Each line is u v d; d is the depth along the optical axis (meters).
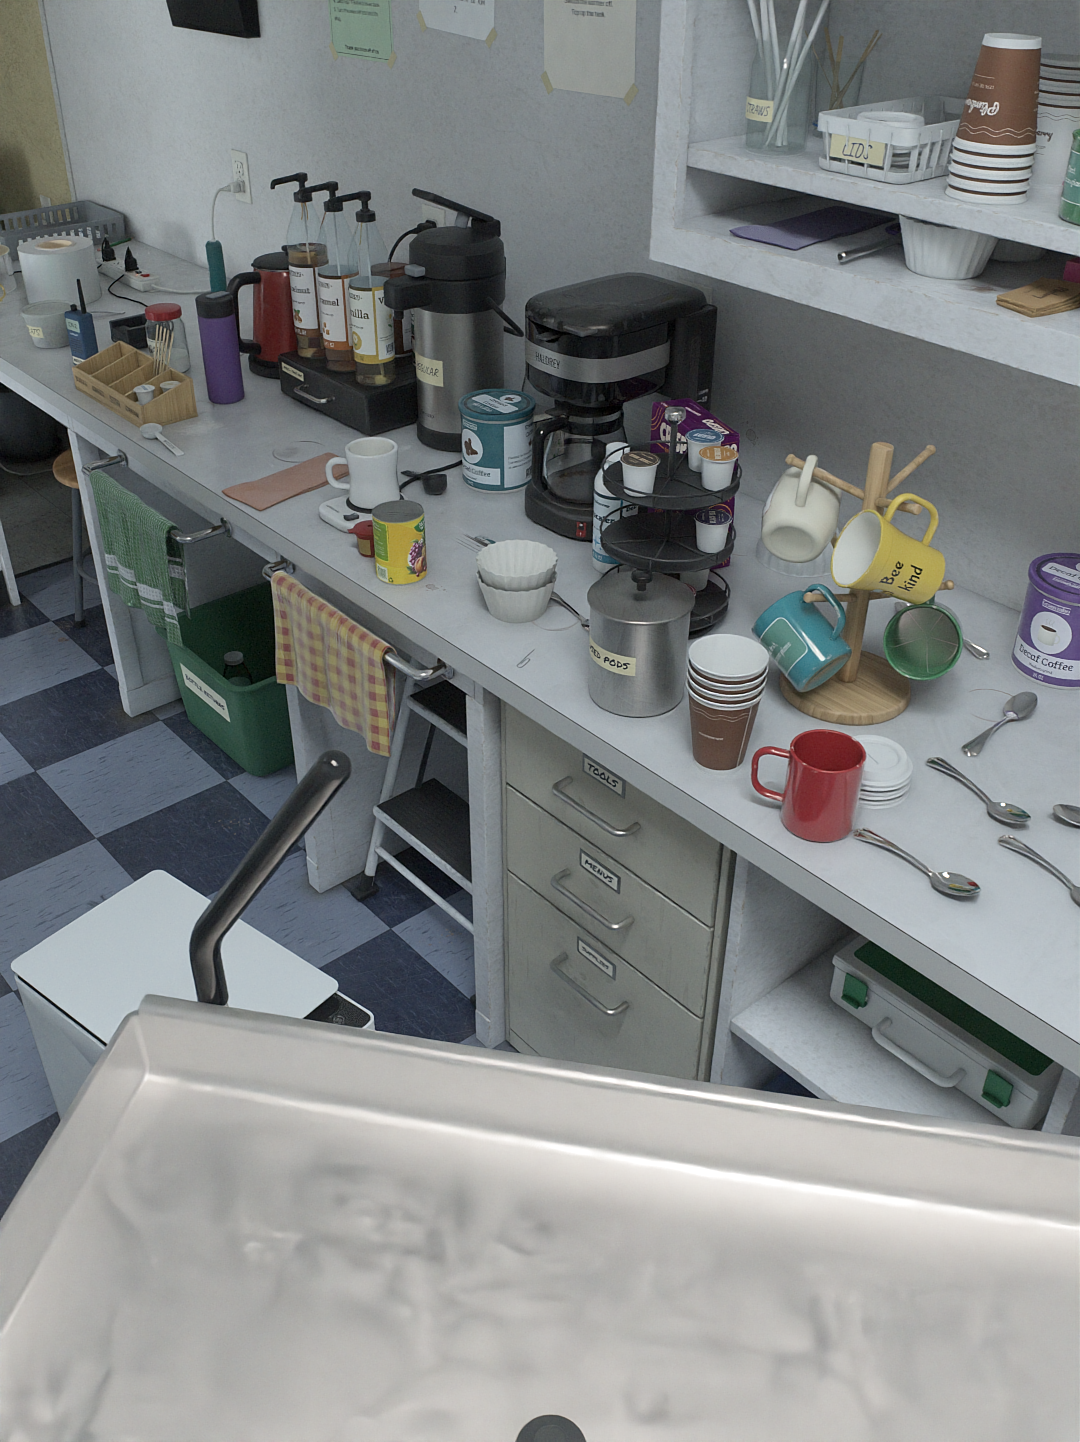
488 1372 1.023
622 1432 0.983
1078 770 1.538
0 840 2.652
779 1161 1.166
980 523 1.852
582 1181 1.172
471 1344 1.042
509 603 1.792
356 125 2.619
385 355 2.333
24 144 3.920
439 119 2.418
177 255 3.419
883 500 1.499
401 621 1.857
